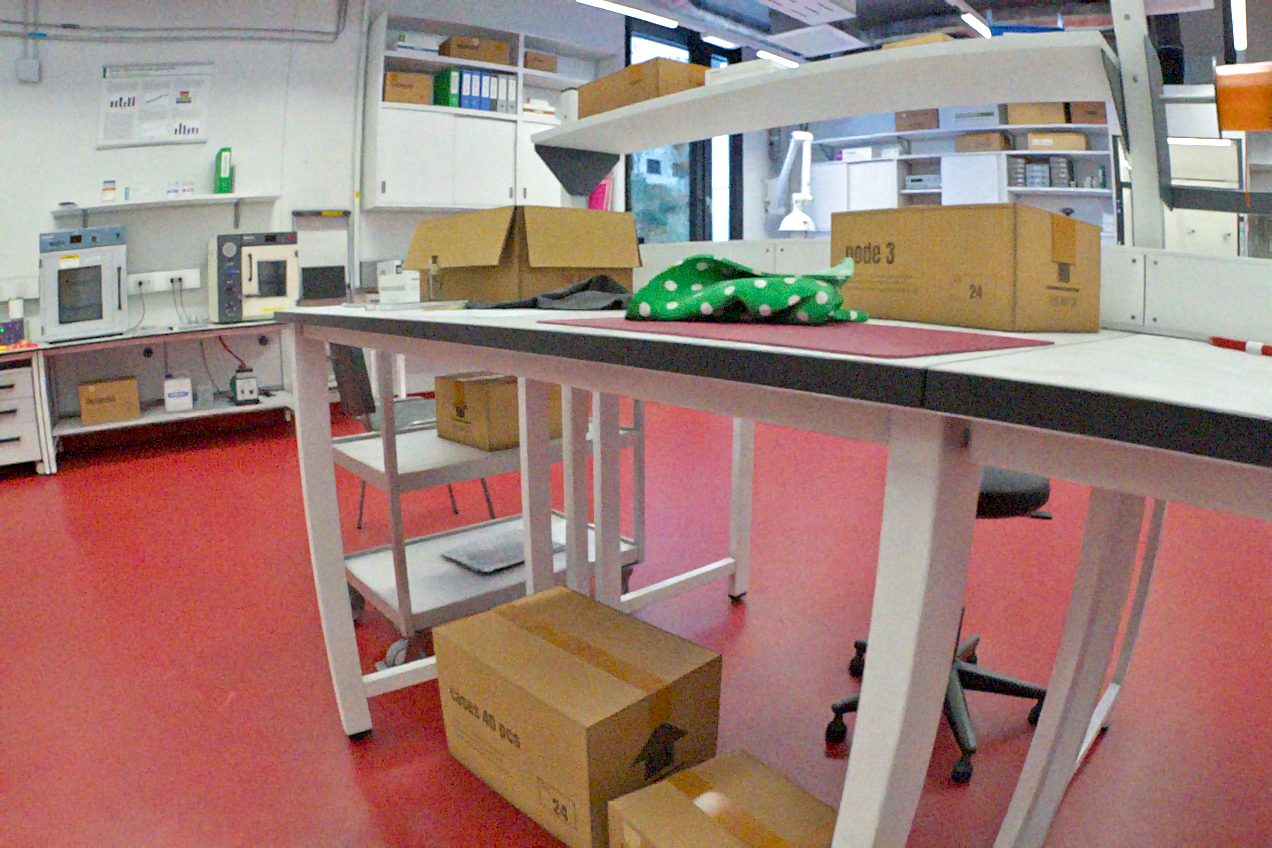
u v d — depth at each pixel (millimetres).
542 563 1627
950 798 1155
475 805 1193
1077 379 265
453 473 1629
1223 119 583
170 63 3756
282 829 1036
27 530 2301
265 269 4378
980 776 1206
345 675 1332
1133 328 697
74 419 3593
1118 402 233
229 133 4193
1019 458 312
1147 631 1668
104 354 3790
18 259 3307
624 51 6294
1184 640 1566
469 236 1032
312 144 4624
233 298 3930
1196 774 1024
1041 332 587
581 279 1063
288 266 4138
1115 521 708
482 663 1181
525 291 996
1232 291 586
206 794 1079
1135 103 657
